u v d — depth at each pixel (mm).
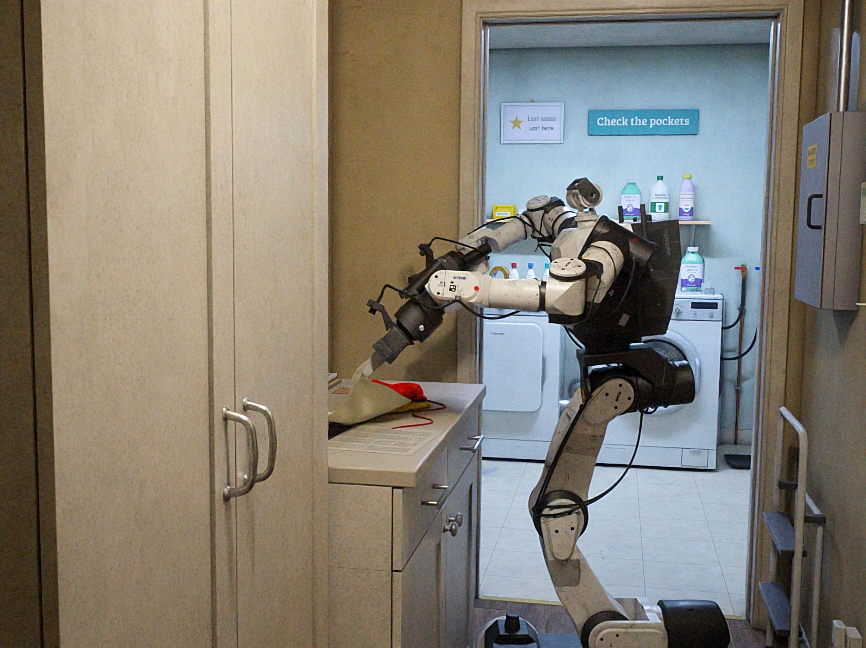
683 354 5413
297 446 1674
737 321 6017
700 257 5679
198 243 1254
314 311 1732
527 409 5587
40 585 949
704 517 4651
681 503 4879
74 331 958
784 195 3218
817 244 2592
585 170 6215
